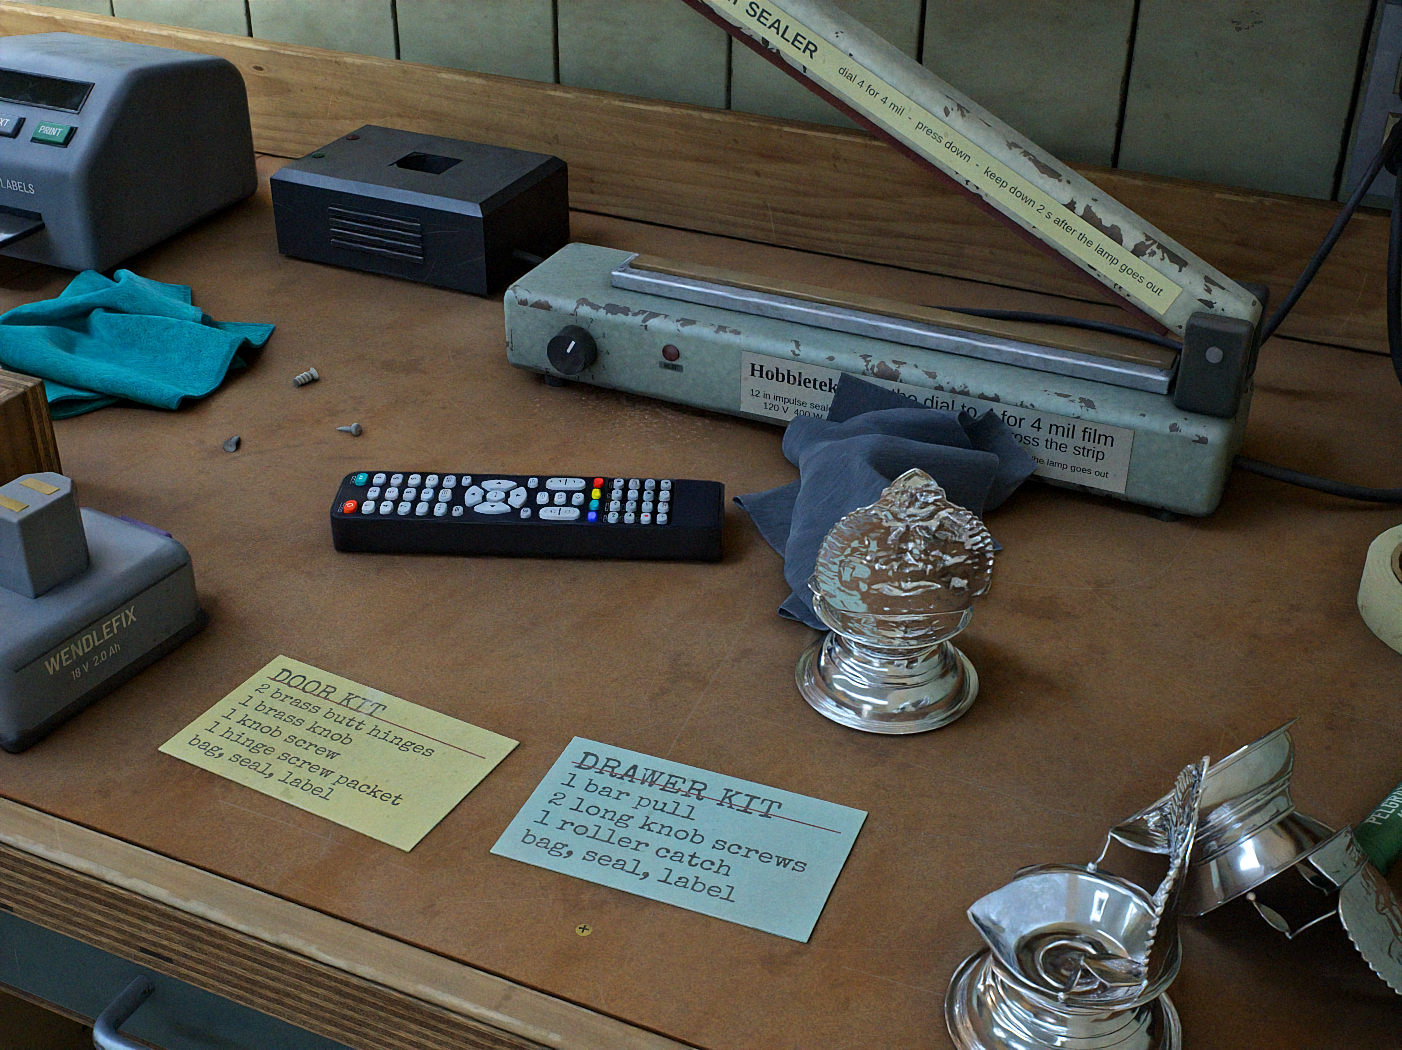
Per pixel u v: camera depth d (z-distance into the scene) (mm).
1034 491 900
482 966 611
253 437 943
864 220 1145
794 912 633
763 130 1145
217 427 952
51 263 1123
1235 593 819
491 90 1218
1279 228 1033
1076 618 800
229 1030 749
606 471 914
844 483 838
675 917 632
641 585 821
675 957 615
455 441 941
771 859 657
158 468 913
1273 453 938
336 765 703
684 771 702
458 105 1236
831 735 724
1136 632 791
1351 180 1008
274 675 755
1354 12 1009
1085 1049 560
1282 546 856
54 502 717
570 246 1028
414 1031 613
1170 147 1091
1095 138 1108
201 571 828
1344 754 717
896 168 1118
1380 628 786
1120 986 526
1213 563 842
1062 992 541
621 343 958
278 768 701
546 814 678
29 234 1096
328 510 877
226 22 1353
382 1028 621
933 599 701
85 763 704
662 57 1210
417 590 815
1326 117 1043
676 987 603
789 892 642
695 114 1161
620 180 1209
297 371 1012
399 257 1110
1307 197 1033
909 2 1117
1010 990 573
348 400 981
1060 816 682
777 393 930
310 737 718
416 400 982
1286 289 1049
